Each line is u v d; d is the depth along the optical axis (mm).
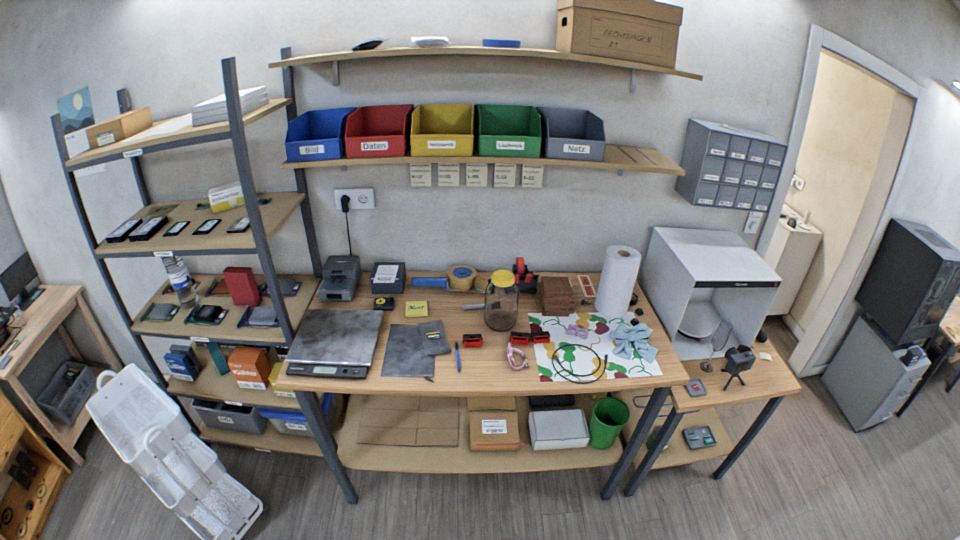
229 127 871
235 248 1074
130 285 1622
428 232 1560
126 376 1143
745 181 1297
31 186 1208
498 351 1259
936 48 950
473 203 1500
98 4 839
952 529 959
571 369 1198
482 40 1167
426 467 1519
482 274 1617
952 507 1078
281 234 1527
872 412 1692
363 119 1284
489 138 1129
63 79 968
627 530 1537
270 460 1750
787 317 2763
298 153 1114
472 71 1226
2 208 1170
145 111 1015
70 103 1041
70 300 1470
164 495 1097
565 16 1008
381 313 1345
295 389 1107
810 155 2403
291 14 1056
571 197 1500
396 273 1469
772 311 2736
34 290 1467
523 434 1675
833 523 1344
